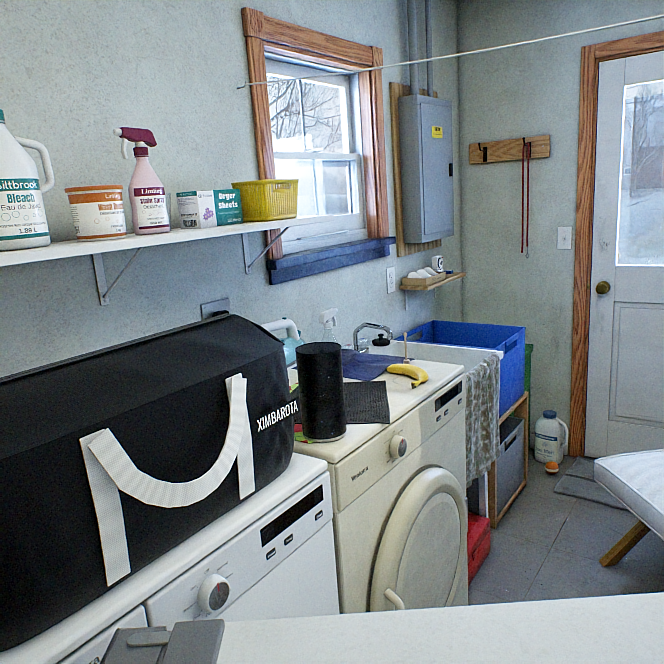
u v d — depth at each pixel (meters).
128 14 1.447
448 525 1.592
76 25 1.341
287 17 1.924
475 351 2.283
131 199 1.330
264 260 1.932
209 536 0.925
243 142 1.808
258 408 1.020
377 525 1.354
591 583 2.169
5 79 1.225
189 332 1.044
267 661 0.622
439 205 2.729
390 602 1.341
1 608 0.685
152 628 0.685
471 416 1.984
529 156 2.909
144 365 0.911
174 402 0.863
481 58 2.952
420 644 0.630
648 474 1.995
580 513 2.624
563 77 2.754
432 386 1.545
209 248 1.730
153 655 0.643
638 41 2.535
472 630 0.644
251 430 1.009
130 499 0.807
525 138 2.902
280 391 1.067
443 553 1.578
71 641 0.726
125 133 1.294
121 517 0.790
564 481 2.889
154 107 1.532
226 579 0.943
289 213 1.706
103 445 0.747
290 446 1.114
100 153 1.416
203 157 1.682
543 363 3.144
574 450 3.143
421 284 2.645
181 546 0.903
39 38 1.275
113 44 1.420
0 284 1.251
